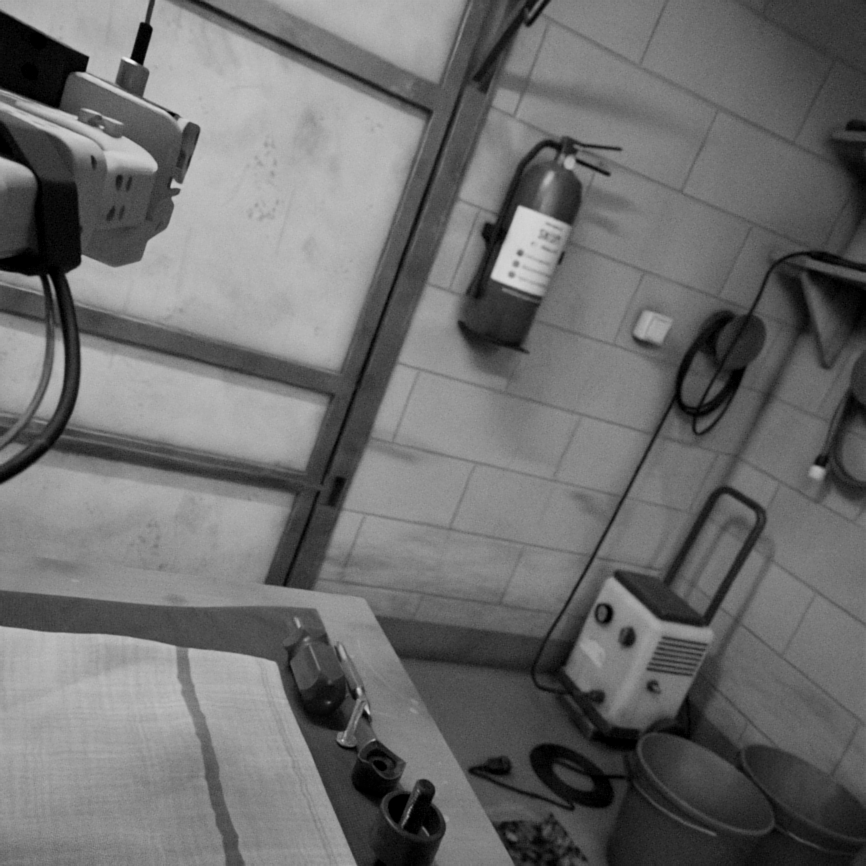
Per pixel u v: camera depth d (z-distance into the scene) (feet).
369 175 6.537
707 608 8.017
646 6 6.715
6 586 1.737
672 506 8.728
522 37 6.456
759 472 8.525
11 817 1.236
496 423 7.609
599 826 6.960
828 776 7.239
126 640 1.628
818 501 7.927
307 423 7.096
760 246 7.916
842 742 7.329
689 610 7.954
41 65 1.133
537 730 7.902
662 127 7.128
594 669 8.202
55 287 0.807
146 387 6.526
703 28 6.946
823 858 6.543
